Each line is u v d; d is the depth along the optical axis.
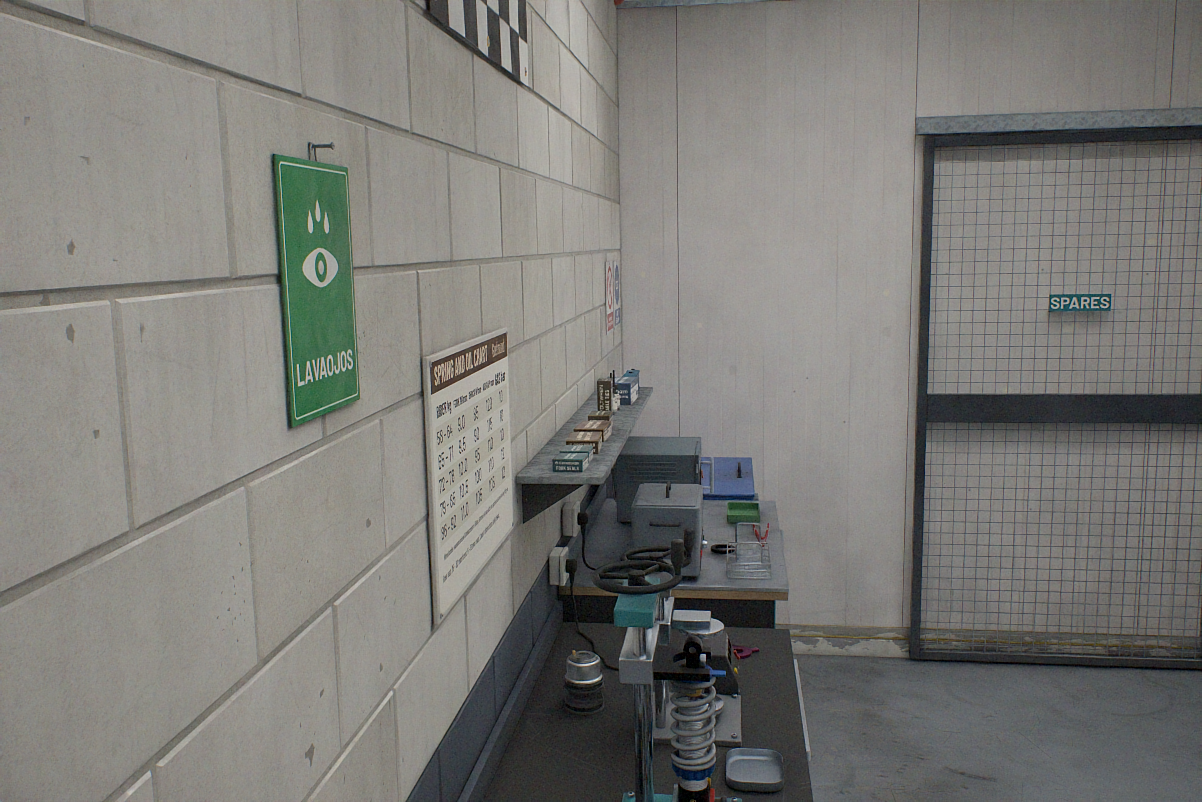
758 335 4.433
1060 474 4.351
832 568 4.542
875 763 3.624
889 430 4.418
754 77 4.276
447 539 1.727
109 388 0.814
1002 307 4.282
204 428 0.961
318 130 1.222
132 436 0.846
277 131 1.112
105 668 0.811
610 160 4.089
